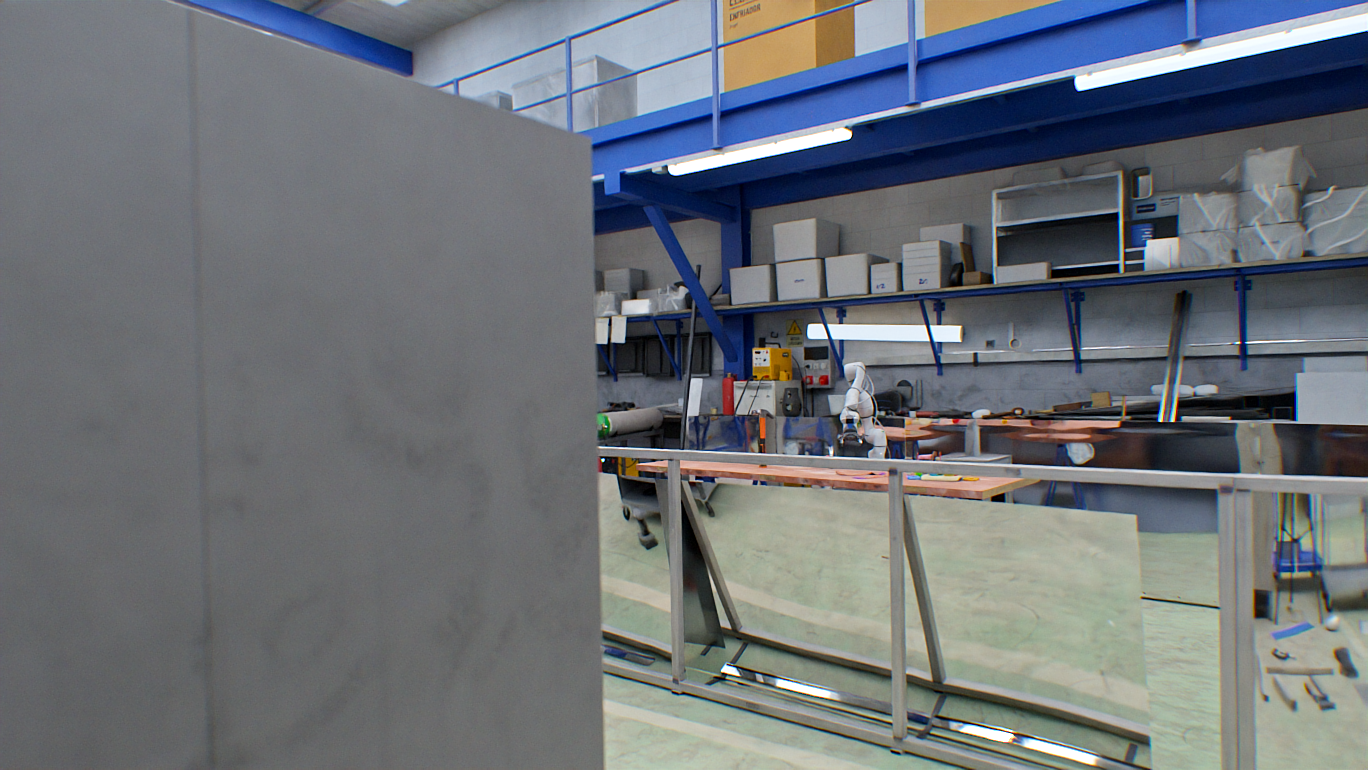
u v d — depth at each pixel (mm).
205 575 1054
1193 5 4635
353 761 1217
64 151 936
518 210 1490
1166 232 6311
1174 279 6286
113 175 975
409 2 11137
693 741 3037
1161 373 6612
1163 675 3595
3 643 888
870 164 7969
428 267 1332
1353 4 4307
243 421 1094
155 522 1008
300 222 1160
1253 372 6246
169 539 1020
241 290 1094
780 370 8281
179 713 1027
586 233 1634
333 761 1192
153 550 1006
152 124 1010
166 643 1016
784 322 8687
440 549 1346
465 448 1388
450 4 11221
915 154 7698
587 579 1626
